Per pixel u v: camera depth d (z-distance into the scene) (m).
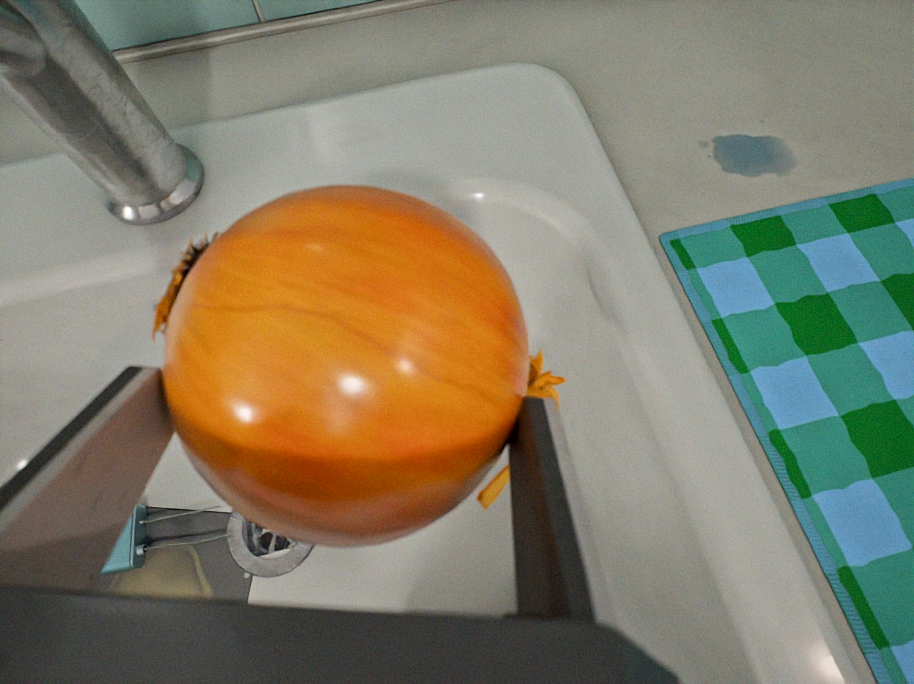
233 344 0.095
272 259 0.098
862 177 0.278
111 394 0.110
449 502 0.114
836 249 0.259
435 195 0.270
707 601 0.204
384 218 0.106
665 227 0.268
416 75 0.319
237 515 0.333
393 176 0.274
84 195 0.275
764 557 0.194
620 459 0.252
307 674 0.057
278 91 0.316
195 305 0.102
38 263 0.257
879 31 0.325
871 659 0.187
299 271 0.096
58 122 0.209
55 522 0.090
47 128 0.212
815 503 0.210
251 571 0.319
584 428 0.285
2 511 0.082
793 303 0.247
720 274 0.254
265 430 0.094
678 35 0.328
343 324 0.093
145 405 0.116
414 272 0.100
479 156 0.279
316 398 0.093
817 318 0.243
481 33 0.333
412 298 0.097
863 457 0.217
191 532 0.330
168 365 0.108
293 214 0.106
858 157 0.284
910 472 0.214
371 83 0.317
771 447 0.219
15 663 0.055
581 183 0.269
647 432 0.226
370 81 0.317
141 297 0.273
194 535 0.329
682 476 0.210
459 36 0.332
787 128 0.293
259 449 0.096
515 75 0.303
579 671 0.059
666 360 0.228
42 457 0.092
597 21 0.335
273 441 0.094
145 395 0.115
